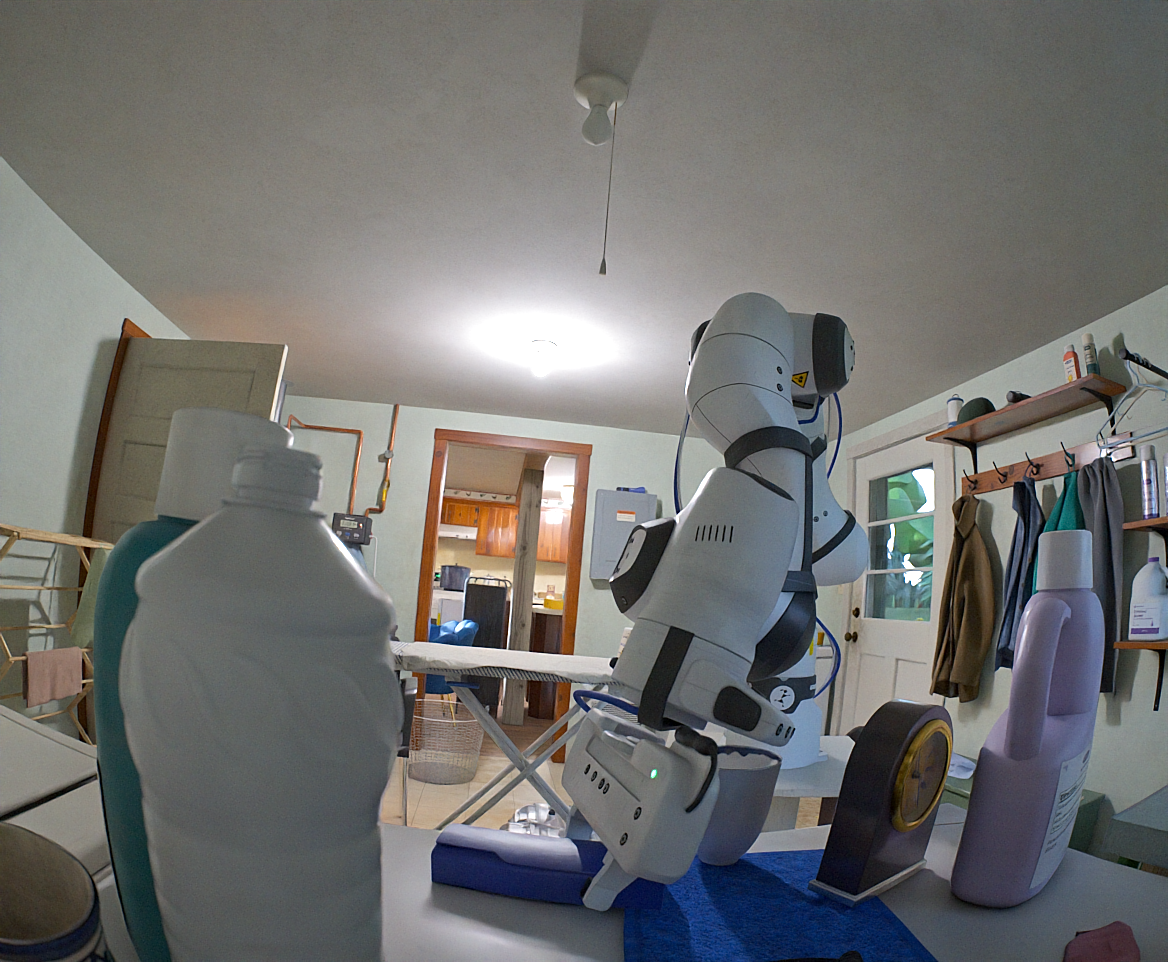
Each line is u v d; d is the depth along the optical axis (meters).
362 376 3.263
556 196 1.558
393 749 0.159
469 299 2.244
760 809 0.411
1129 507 1.478
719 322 0.650
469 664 1.585
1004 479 2.153
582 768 0.441
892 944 0.262
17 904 0.095
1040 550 0.395
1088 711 0.321
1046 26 0.651
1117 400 1.559
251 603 0.128
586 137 1.107
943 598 2.254
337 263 1.976
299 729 0.126
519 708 4.504
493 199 1.587
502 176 1.478
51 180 1.244
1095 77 0.706
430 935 0.288
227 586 0.128
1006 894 0.270
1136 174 0.908
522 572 4.683
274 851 0.121
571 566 3.777
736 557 0.399
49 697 1.222
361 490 3.698
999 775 0.310
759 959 0.270
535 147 1.352
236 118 1.176
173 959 0.115
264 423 0.251
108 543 1.792
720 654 0.382
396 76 1.097
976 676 2.073
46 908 0.104
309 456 0.167
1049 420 1.926
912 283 1.749
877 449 3.224
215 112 1.139
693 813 0.305
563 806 1.770
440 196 1.576
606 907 0.328
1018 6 0.640
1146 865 0.286
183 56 0.921
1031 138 0.971
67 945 0.073
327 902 0.127
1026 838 0.277
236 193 1.508
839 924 0.301
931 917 0.290
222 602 0.125
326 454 3.704
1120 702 1.355
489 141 1.334
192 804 0.115
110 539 2.000
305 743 0.127
